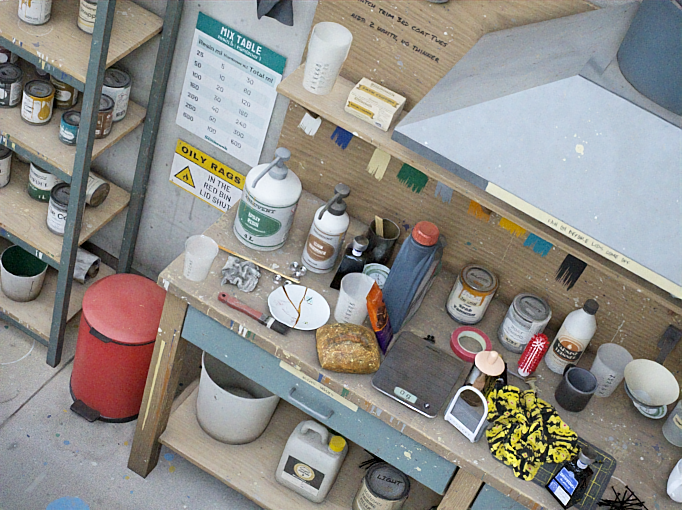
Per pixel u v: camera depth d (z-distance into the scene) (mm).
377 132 3257
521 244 3411
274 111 3615
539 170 2642
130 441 3986
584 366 3451
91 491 3816
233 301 3273
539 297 3402
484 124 2662
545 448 3143
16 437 3886
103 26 3189
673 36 2483
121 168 4056
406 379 3223
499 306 3539
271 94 3579
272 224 3384
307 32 3407
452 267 3573
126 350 3776
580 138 2602
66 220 3676
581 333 3288
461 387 3277
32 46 3364
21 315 4074
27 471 3808
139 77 3800
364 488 3689
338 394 3237
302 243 3519
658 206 2575
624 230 2607
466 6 3099
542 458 3138
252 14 3465
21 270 4183
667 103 2557
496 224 3416
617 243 2616
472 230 3467
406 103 3344
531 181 2652
